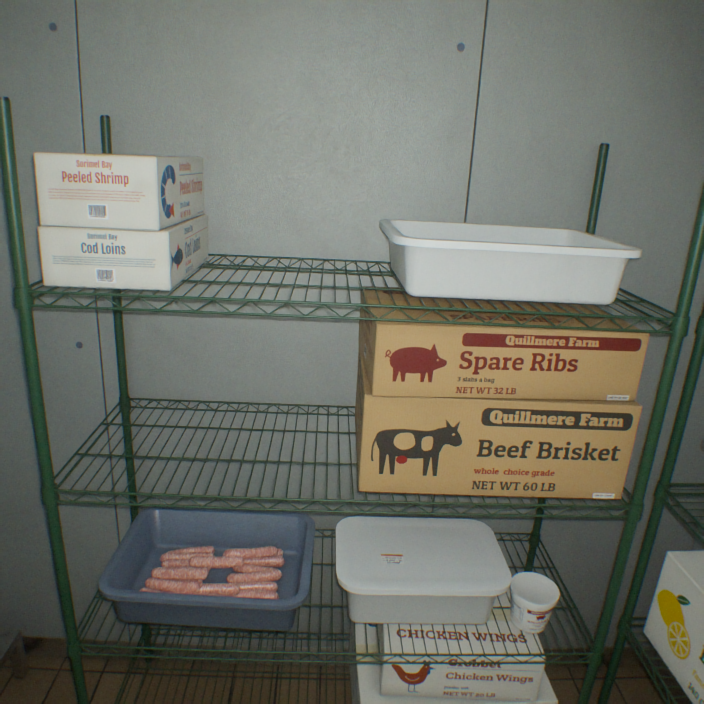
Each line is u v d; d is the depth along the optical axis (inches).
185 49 57.62
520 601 58.51
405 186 62.63
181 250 48.54
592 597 81.45
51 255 44.44
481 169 62.28
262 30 57.29
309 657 76.58
